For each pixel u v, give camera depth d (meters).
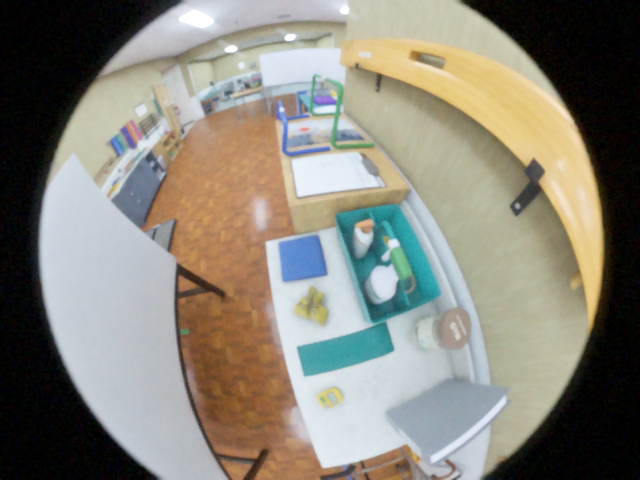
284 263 0.586
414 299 0.535
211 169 2.338
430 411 0.256
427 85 0.237
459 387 0.289
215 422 0.796
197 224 1.799
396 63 0.277
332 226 0.680
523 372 0.129
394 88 0.436
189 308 1.326
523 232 0.192
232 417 0.859
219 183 2.135
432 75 0.206
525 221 0.182
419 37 0.177
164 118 2.370
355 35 0.399
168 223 1.742
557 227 0.096
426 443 0.142
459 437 0.105
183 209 1.940
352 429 0.332
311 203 0.537
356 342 0.481
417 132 0.448
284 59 2.108
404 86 0.385
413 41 0.173
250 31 1.973
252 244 1.655
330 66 2.411
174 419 0.281
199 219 1.835
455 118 0.278
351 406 0.378
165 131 2.375
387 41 0.241
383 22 0.219
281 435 0.814
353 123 0.835
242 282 1.472
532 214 0.159
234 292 1.426
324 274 0.576
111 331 0.231
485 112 0.146
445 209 0.449
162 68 1.447
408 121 0.464
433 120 0.356
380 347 0.464
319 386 0.416
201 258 1.583
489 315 0.304
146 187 1.827
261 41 3.418
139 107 1.329
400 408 0.343
